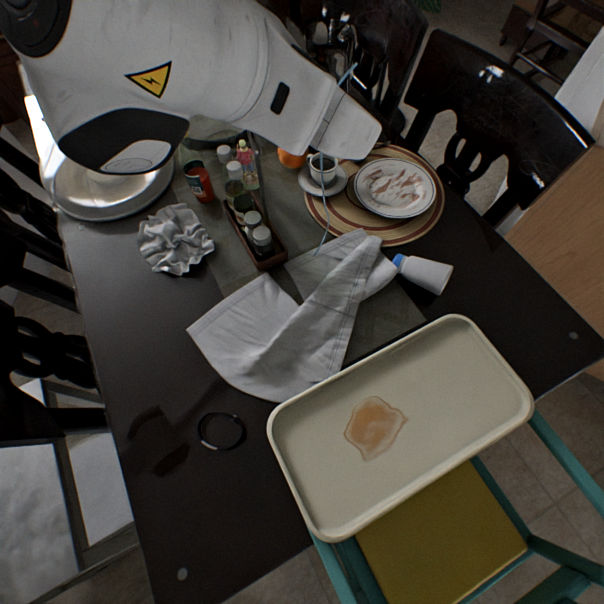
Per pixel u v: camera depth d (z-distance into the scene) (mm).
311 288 654
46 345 667
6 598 515
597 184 683
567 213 764
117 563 1079
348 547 628
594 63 1053
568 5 1570
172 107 228
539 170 669
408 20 813
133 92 200
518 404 501
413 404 505
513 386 512
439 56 767
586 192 707
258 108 262
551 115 636
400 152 812
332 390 517
